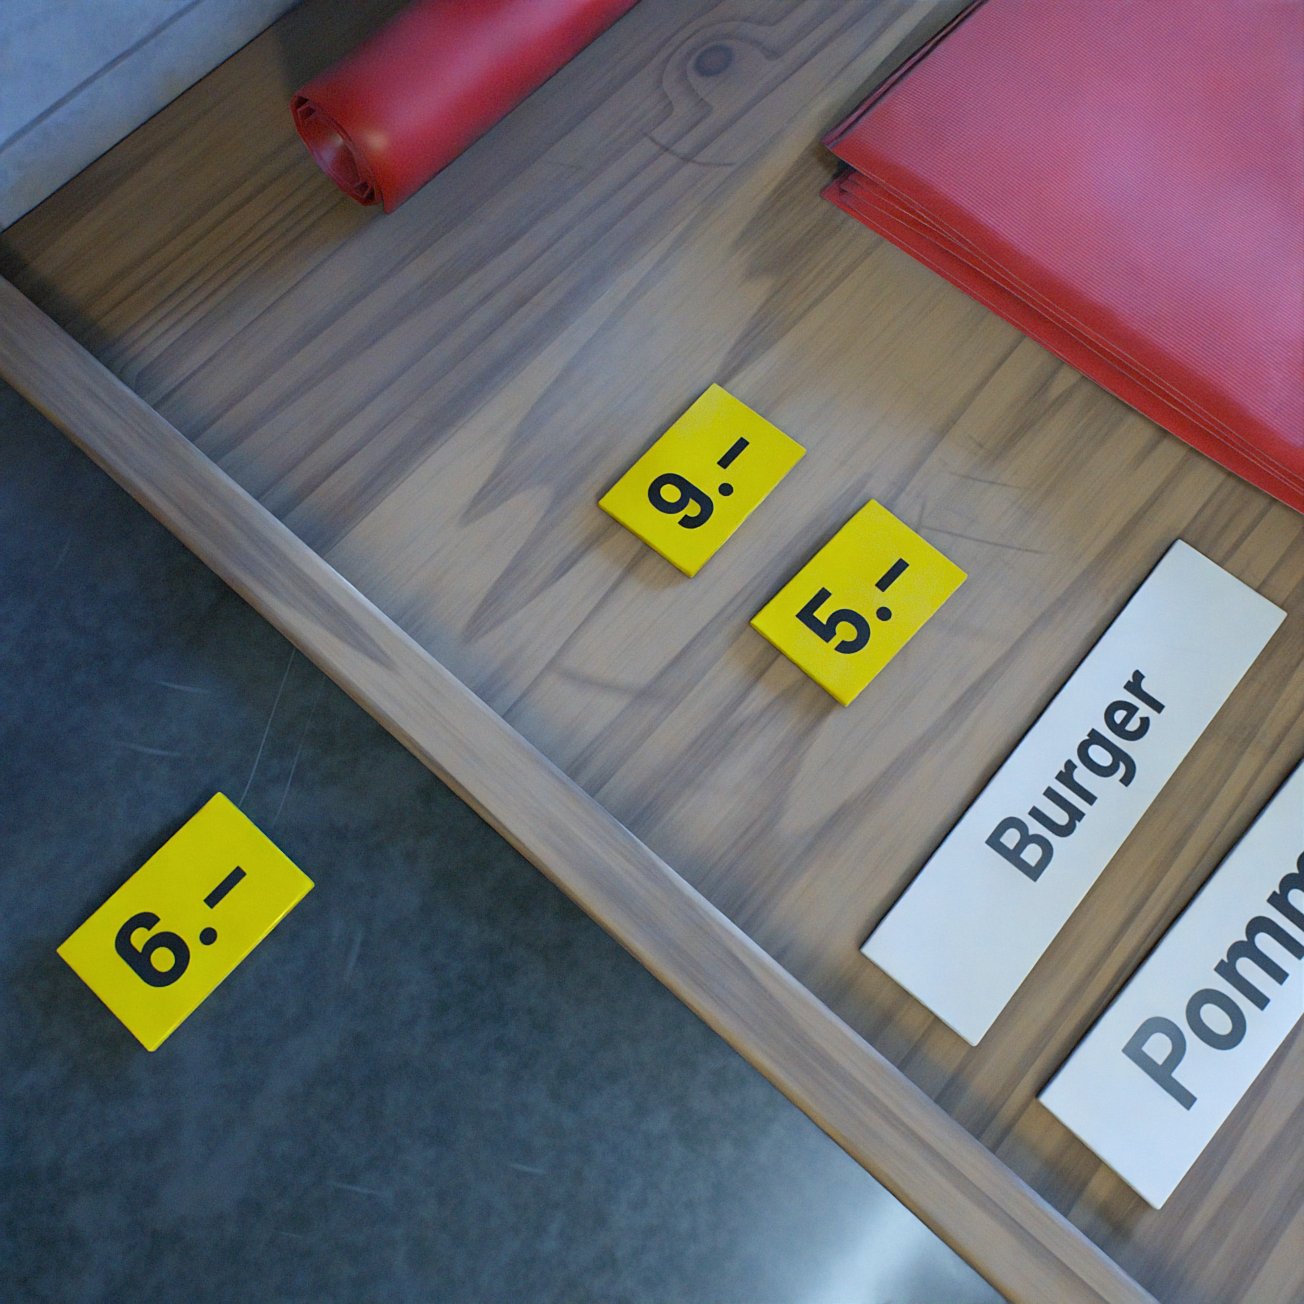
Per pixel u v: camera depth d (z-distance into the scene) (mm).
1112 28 401
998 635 341
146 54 391
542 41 378
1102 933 313
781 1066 287
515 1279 277
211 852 308
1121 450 362
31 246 389
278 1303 276
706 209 393
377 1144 287
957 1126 283
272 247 389
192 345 376
